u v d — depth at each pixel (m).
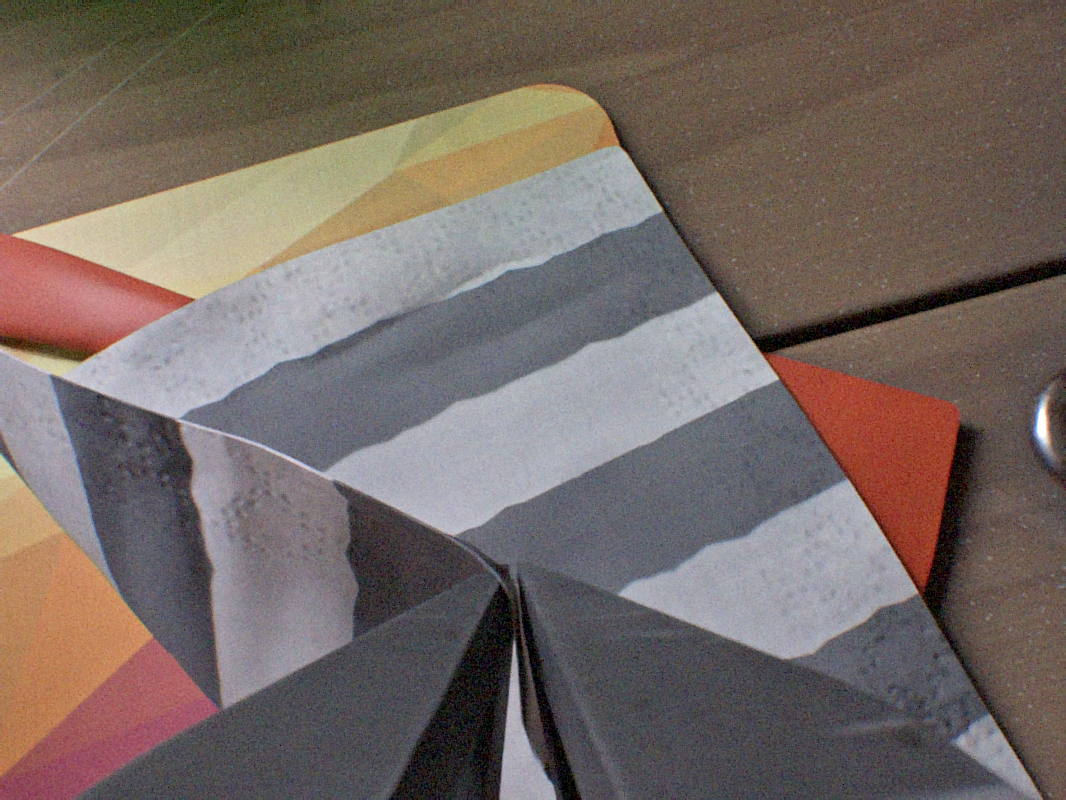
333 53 0.208
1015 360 0.168
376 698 0.065
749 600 0.151
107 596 0.167
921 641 0.148
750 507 0.154
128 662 0.163
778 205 0.184
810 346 0.174
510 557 0.158
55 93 0.212
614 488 0.158
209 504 0.121
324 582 0.125
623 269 0.176
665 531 0.155
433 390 0.166
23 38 0.218
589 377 0.165
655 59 0.198
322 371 0.169
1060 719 0.148
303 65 0.208
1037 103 0.185
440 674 0.070
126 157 0.204
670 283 0.174
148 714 0.160
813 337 0.179
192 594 0.132
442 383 0.166
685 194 0.187
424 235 0.178
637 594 0.154
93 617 0.166
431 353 0.168
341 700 0.065
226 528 0.123
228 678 0.137
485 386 0.166
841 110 0.190
